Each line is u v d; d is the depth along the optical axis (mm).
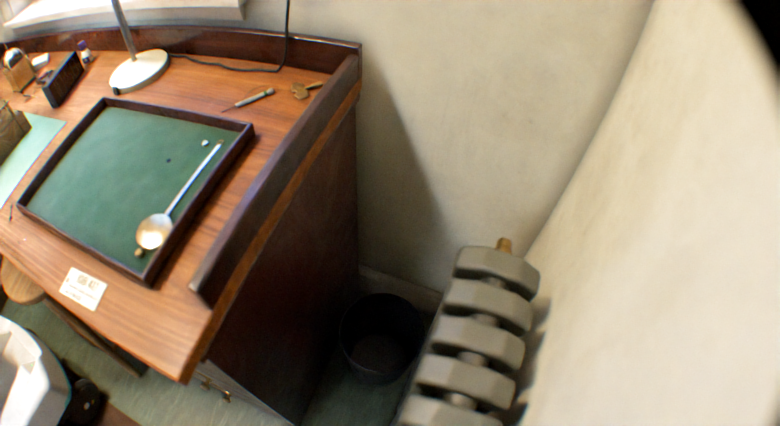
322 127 637
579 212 640
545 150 730
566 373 466
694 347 216
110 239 540
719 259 211
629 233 404
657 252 322
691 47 281
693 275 245
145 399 1319
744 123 190
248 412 1319
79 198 582
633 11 419
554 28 515
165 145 633
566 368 473
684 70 301
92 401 1220
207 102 696
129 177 600
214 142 632
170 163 611
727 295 191
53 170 620
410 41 648
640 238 370
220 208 573
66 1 781
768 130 157
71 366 1357
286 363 918
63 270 520
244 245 522
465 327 538
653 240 337
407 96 759
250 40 709
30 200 586
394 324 1369
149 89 733
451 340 536
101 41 820
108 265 517
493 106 699
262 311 682
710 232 231
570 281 584
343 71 639
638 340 311
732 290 186
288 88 708
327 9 643
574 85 584
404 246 1220
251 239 537
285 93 700
